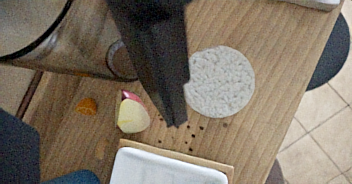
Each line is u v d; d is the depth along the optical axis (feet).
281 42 0.657
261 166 0.629
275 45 0.659
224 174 0.540
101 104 0.751
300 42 0.646
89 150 0.741
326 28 0.636
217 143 0.661
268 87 0.650
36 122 0.645
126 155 0.559
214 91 0.647
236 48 0.682
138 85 0.732
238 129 0.653
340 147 3.411
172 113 0.167
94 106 0.710
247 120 0.651
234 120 0.658
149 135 0.705
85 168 0.736
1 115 0.171
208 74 0.655
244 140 0.646
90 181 0.659
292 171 3.506
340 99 3.487
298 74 0.637
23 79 0.585
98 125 0.745
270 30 0.667
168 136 0.693
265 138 0.635
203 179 0.579
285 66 0.647
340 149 3.408
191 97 0.656
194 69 0.664
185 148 0.678
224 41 0.692
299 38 0.648
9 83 0.550
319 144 3.473
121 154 0.553
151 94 0.192
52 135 0.749
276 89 0.645
